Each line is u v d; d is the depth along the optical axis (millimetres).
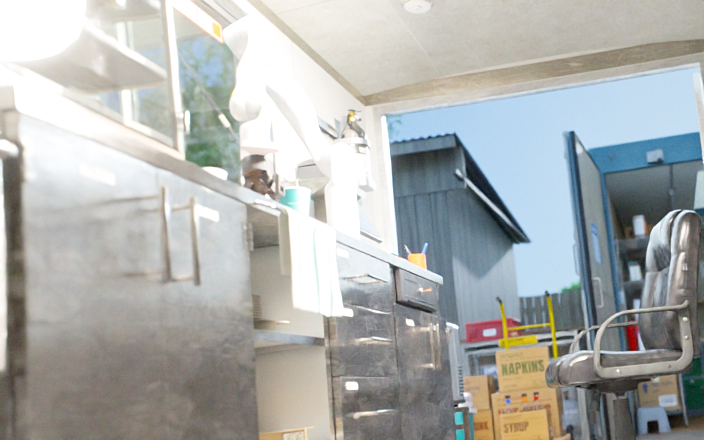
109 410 1300
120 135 1415
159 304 1449
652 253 3505
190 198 1518
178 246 1526
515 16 3622
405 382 2664
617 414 3238
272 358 2182
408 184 7376
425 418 2825
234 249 1715
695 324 3108
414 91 4144
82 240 1291
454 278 7245
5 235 1188
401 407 2598
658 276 3483
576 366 3013
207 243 1620
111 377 1312
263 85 2331
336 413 2142
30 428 1154
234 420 1634
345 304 2251
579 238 5854
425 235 7305
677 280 3133
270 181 2185
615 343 6558
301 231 1928
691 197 8981
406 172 7392
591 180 6498
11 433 1153
